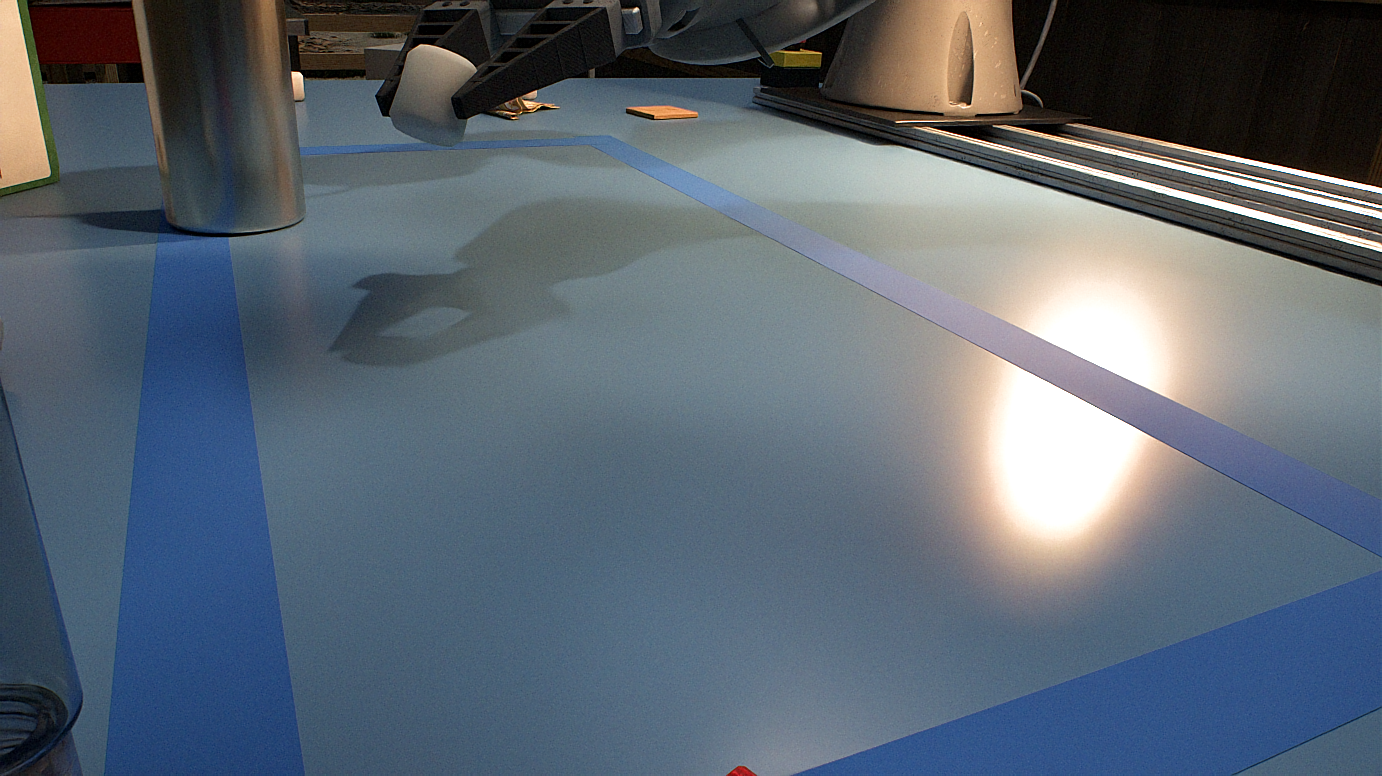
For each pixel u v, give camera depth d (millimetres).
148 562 271
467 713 223
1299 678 247
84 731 212
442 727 219
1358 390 435
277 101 576
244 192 576
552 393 392
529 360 423
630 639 251
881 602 271
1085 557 297
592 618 258
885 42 1069
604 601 265
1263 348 482
